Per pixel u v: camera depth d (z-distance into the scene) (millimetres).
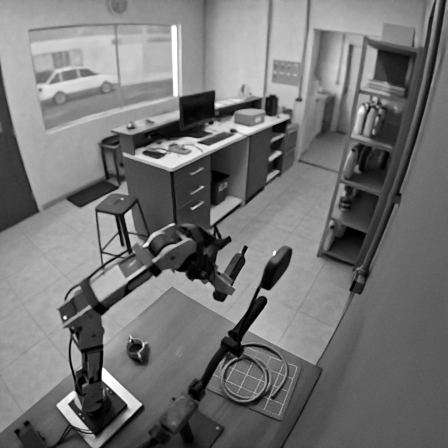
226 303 2109
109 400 722
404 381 142
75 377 650
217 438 686
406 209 474
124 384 811
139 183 2295
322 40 5367
